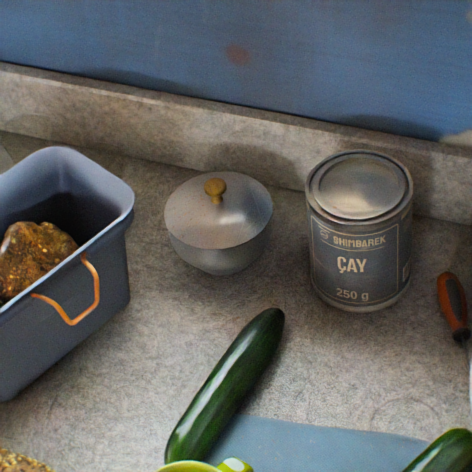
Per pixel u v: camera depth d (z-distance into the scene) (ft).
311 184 3.706
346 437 3.530
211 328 3.856
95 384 3.747
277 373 3.714
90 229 3.892
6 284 3.687
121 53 4.169
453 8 3.543
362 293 3.781
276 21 3.819
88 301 3.766
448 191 3.967
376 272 3.718
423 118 3.882
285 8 3.769
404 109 3.884
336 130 3.992
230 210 3.863
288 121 4.043
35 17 4.196
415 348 3.731
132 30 4.073
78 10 4.098
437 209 4.044
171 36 4.028
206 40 3.984
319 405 3.620
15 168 3.772
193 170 4.356
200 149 4.258
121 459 3.554
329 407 3.612
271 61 3.945
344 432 3.542
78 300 3.722
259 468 3.487
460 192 3.951
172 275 4.024
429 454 3.322
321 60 3.865
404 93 3.837
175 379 3.733
